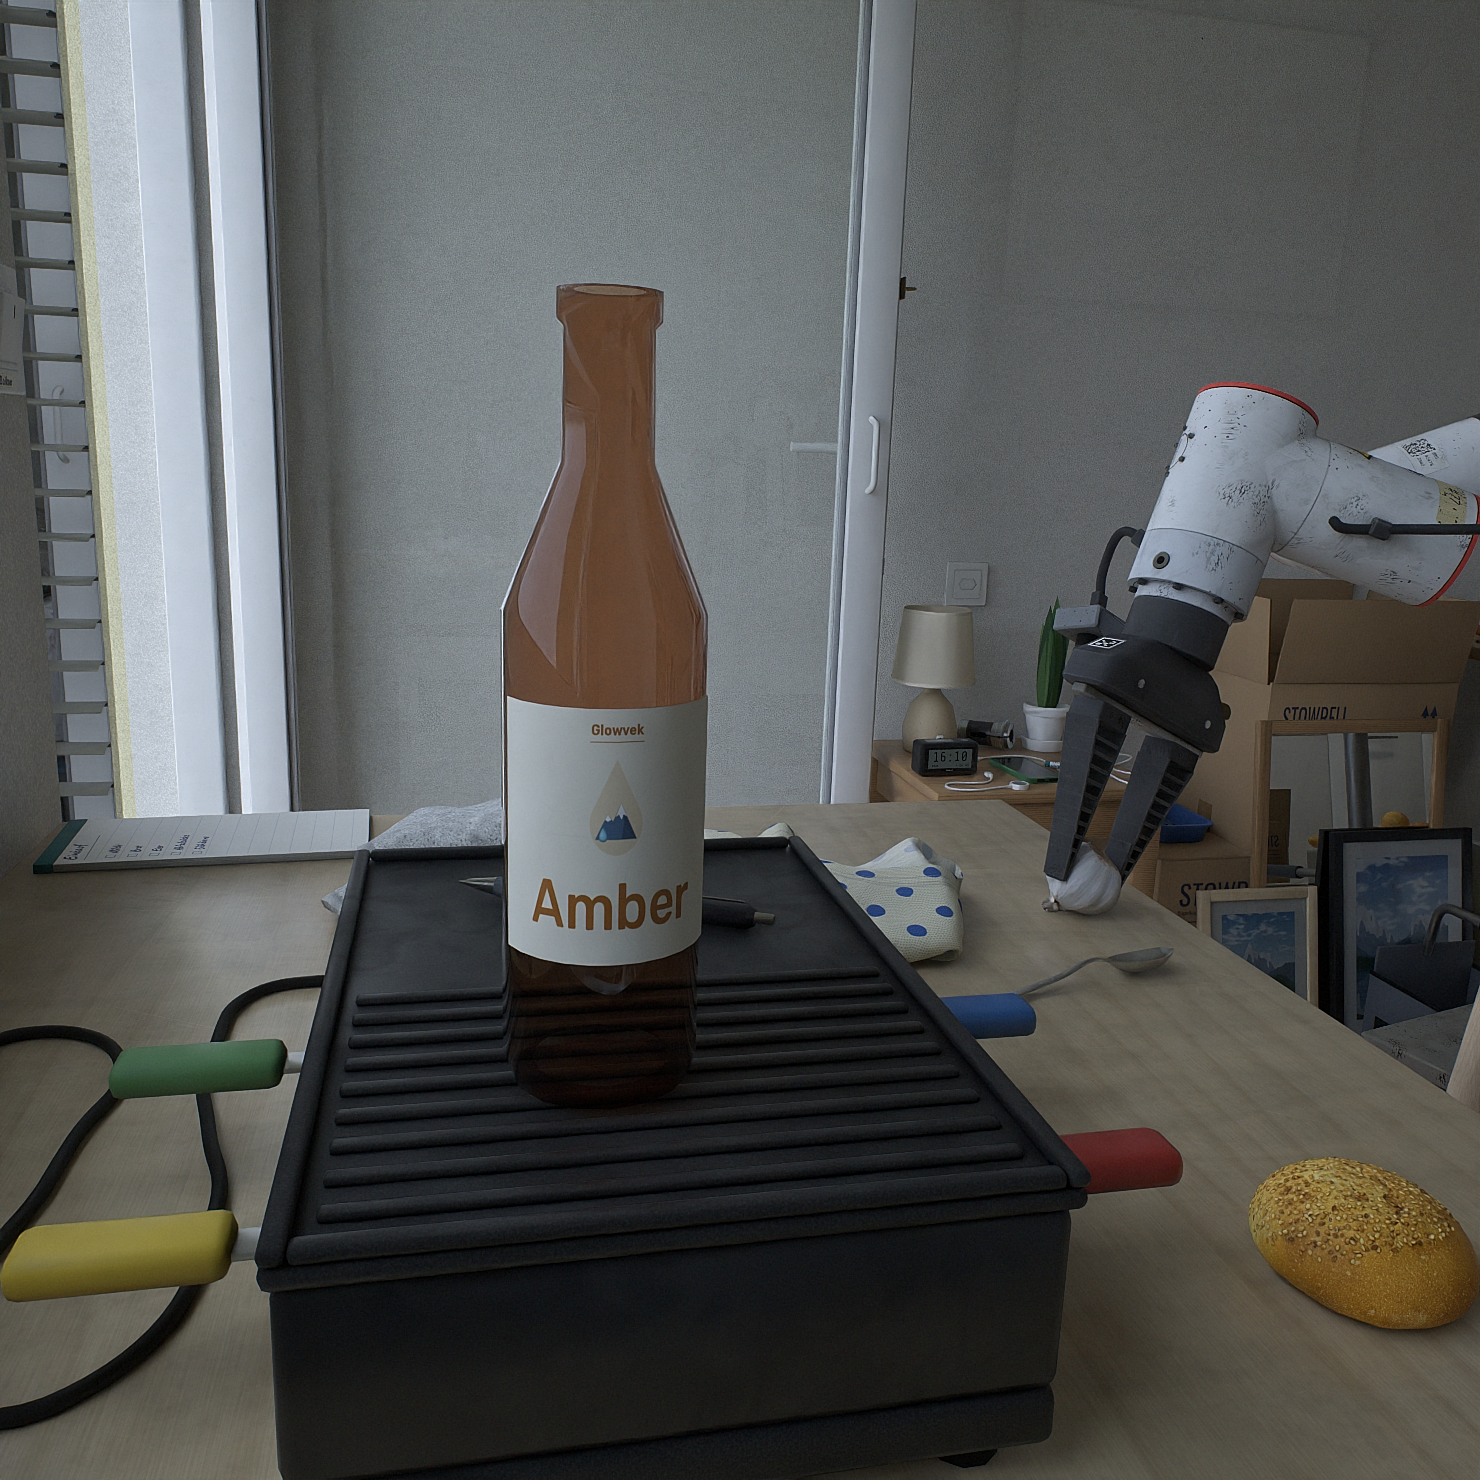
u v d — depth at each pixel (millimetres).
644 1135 362
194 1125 536
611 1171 343
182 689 2061
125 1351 395
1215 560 797
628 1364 326
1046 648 2395
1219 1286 456
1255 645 2335
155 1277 374
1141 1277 459
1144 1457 376
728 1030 429
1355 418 2608
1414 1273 429
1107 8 2316
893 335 2137
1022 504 2491
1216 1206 505
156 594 2071
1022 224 2369
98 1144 520
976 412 2430
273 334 1943
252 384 1939
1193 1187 518
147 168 1889
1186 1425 389
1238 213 2456
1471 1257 442
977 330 2395
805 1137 359
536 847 354
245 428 1950
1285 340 2536
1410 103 2484
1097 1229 487
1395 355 2596
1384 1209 445
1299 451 803
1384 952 2262
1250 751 2373
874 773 2438
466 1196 325
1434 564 802
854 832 990
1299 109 2437
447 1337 313
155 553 2057
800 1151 356
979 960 745
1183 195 2424
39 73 1992
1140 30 2338
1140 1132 462
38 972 681
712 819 1011
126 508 2033
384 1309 307
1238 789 2411
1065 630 884
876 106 2049
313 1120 357
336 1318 305
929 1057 415
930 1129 367
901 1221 332
